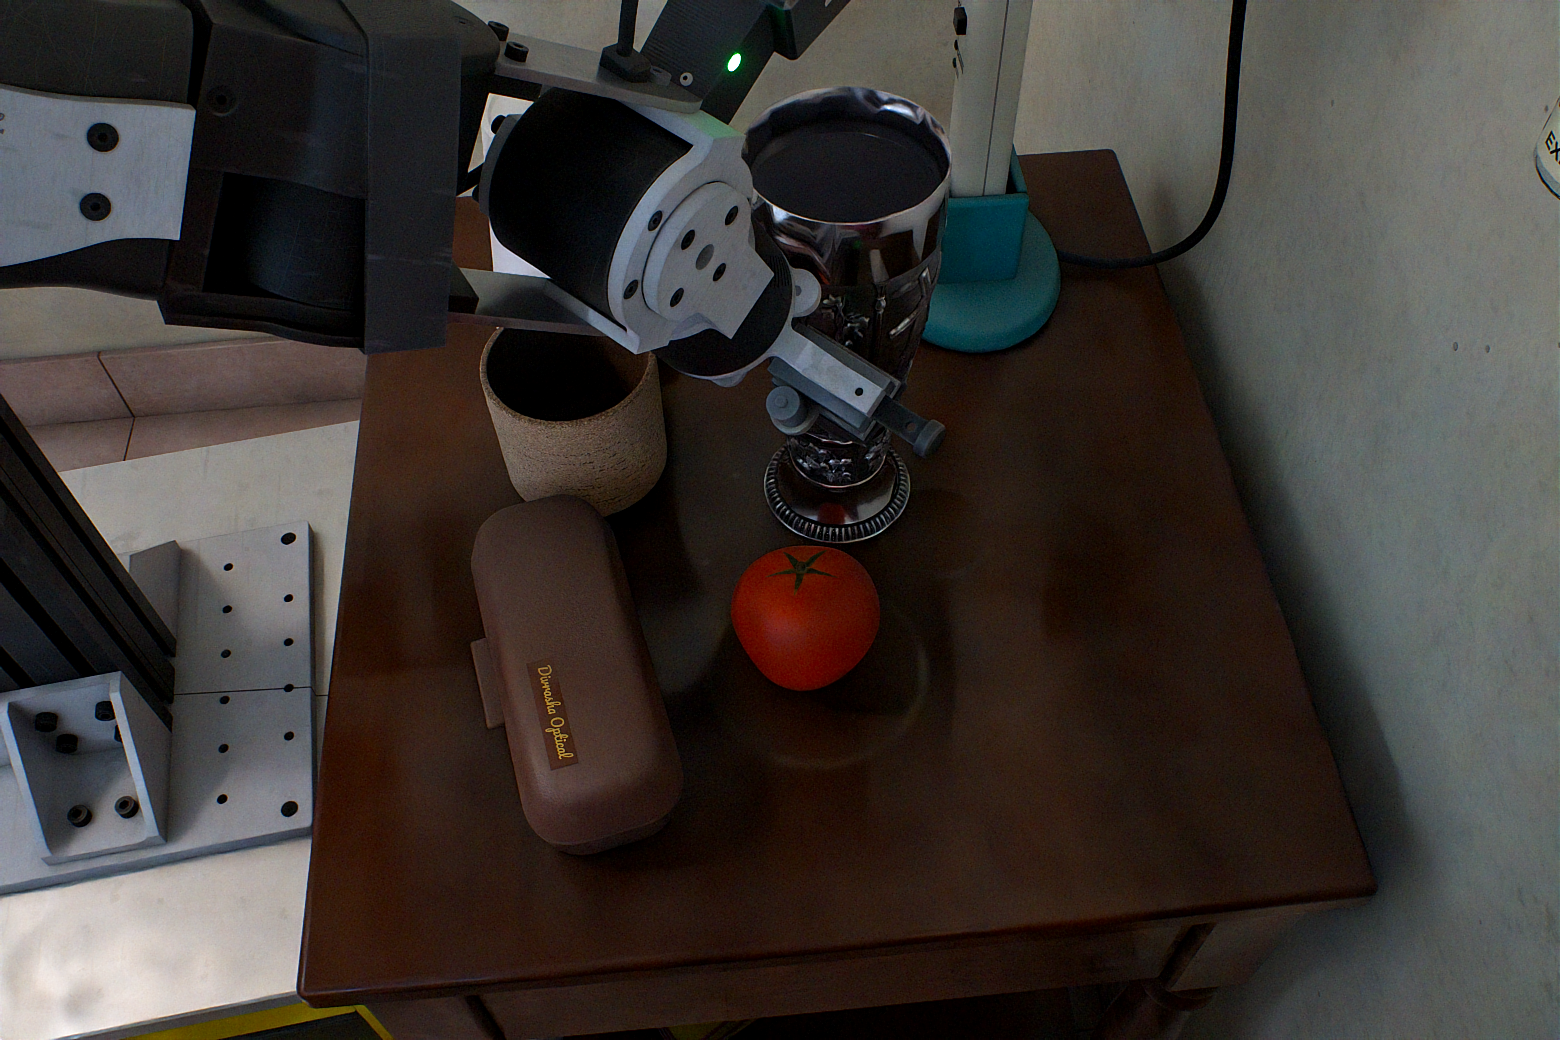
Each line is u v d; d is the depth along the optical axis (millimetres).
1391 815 605
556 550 594
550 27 1177
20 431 612
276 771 721
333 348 1450
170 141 281
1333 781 581
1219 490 673
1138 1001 749
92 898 691
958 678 613
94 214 280
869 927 547
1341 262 610
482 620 601
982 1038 927
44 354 1430
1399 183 552
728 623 633
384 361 733
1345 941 664
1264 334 703
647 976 550
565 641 567
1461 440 522
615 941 546
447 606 641
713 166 365
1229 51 626
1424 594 561
